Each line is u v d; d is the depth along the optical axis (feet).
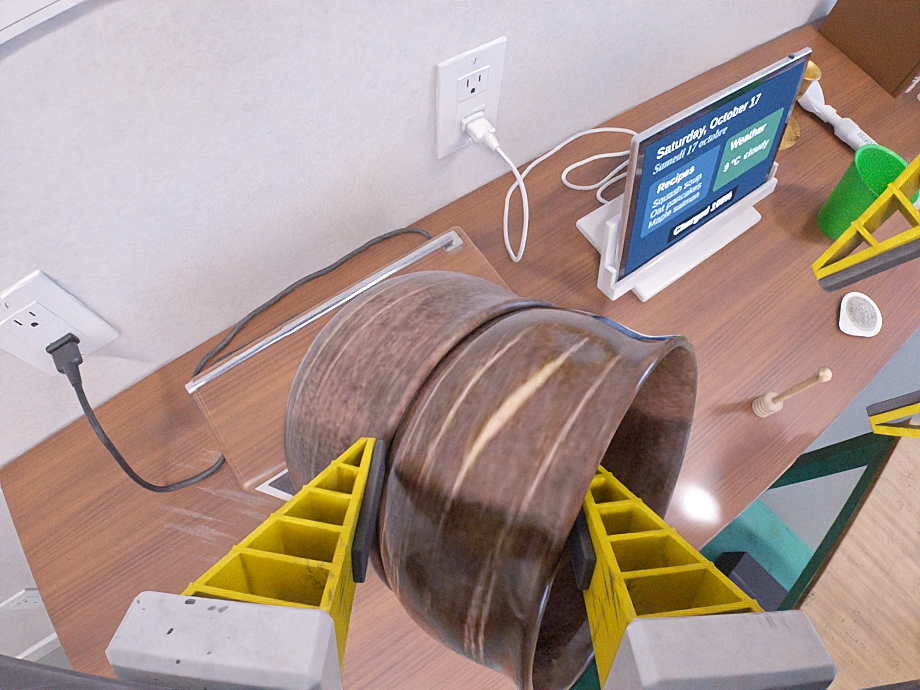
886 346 1.833
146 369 1.674
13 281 1.078
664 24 1.833
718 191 1.767
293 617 0.220
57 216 1.034
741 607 0.245
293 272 1.762
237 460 1.162
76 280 1.204
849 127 2.135
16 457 1.572
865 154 1.789
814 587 1.946
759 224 2.007
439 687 1.382
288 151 1.317
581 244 1.929
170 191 1.184
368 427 0.427
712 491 1.614
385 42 1.213
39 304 1.153
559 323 0.415
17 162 0.882
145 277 1.351
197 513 1.525
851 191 1.771
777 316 1.857
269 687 0.195
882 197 0.293
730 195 1.843
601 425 0.327
